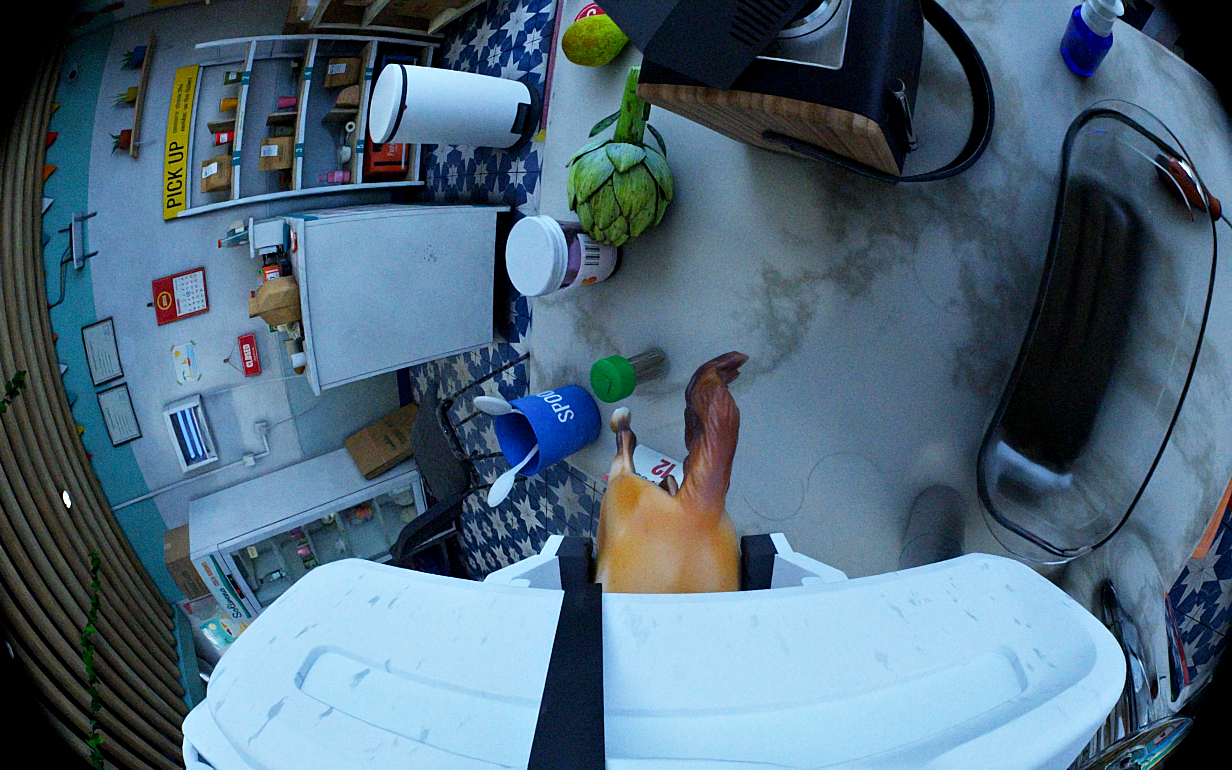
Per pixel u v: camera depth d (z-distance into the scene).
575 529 1.924
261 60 1.249
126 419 1.233
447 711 0.056
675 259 0.382
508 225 1.713
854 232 0.270
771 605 0.083
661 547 0.120
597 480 0.534
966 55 0.150
